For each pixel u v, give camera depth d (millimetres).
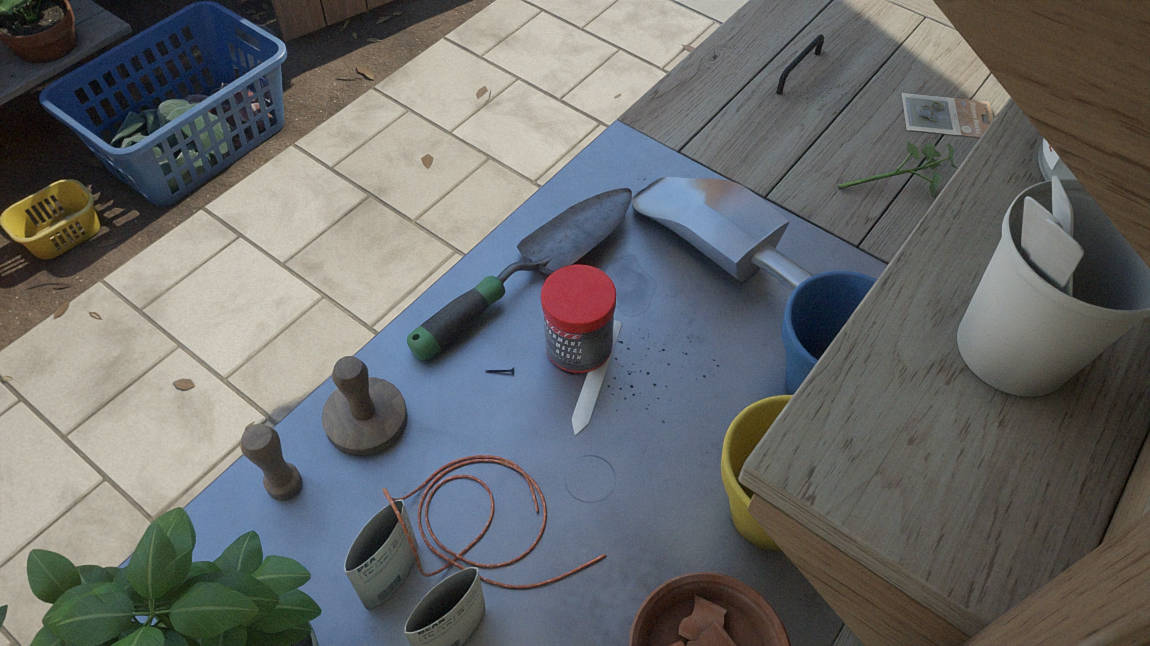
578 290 877
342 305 2059
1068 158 208
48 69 2129
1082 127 201
